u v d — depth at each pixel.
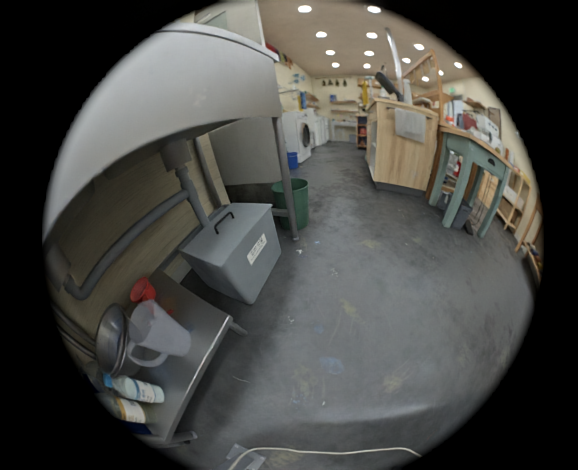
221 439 0.147
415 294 0.504
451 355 0.244
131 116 0.066
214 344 0.317
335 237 0.842
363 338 0.434
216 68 0.138
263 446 0.150
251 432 0.198
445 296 0.442
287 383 0.353
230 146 0.846
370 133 1.286
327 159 2.269
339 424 0.211
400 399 0.218
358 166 1.869
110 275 0.312
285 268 0.725
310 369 0.384
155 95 0.080
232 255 0.442
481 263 0.459
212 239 0.492
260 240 0.584
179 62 0.067
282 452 0.131
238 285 0.491
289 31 0.683
